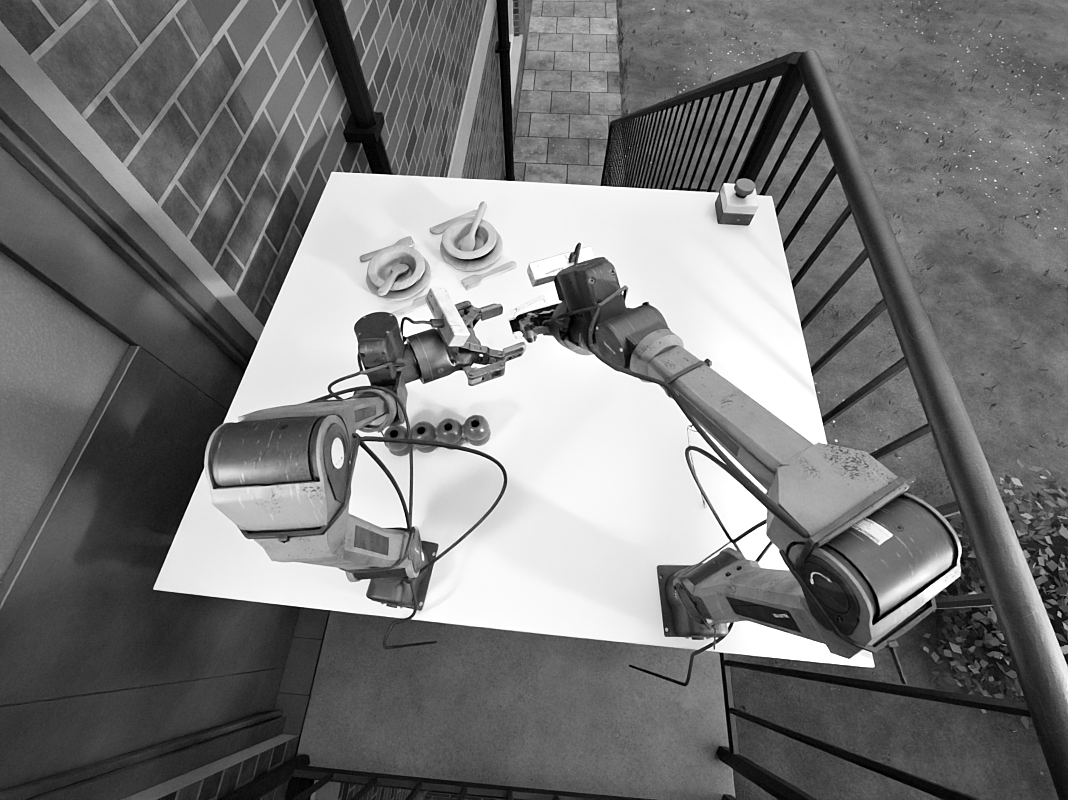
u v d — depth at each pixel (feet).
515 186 3.551
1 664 2.108
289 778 3.967
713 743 4.337
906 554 0.927
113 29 2.169
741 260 3.176
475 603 2.199
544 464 2.515
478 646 4.739
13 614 2.150
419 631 4.809
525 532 2.349
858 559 0.926
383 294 2.859
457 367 2.248
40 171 2.097
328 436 1.097
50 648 2.328
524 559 2.289
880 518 0.981
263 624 4.216
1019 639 1.680
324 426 1.090
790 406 2.658
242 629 3.909
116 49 2.191
